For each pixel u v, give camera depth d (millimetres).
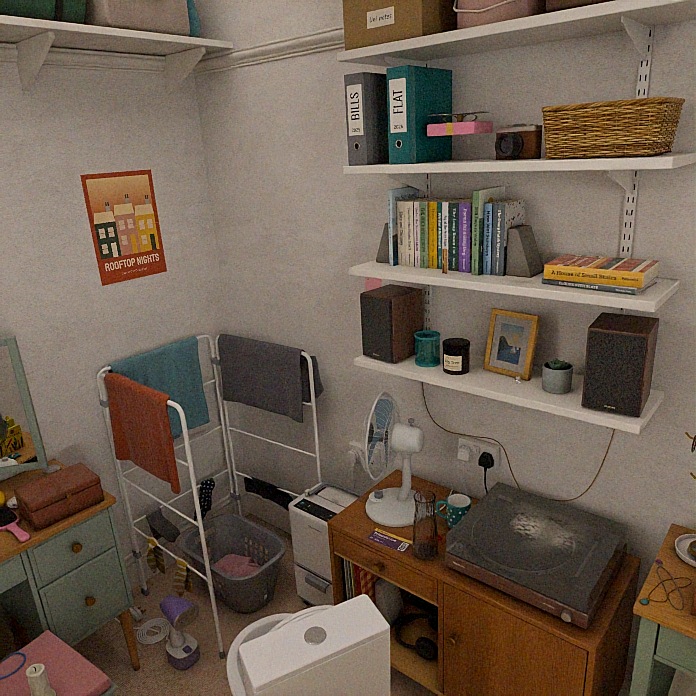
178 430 2549
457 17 1460
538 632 1539
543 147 1603
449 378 1737
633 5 1158
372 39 1569
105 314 2298
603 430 1729
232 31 2213
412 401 2174
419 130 1605
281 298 2475
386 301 1806
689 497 1624
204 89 2406
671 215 1452
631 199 1488
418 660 1991
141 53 2205
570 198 1596
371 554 1883
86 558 1920
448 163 1517
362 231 2092
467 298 1895
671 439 1610
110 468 2431
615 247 1558
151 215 2377
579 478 1825
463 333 1944
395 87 1558
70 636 1919
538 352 1790
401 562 1806
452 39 1414
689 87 1352
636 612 1355
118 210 2264
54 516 1818
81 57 2036
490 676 1701
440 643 1802
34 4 1713
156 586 2613
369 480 2453
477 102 1685
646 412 1460
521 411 1888
